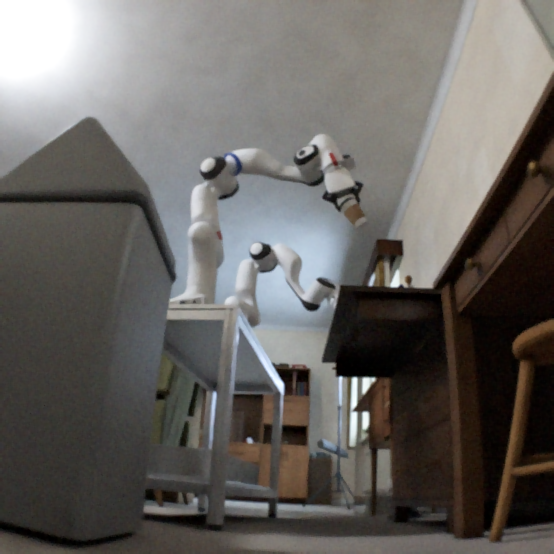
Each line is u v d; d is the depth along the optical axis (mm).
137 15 2318
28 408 643
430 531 1259
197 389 3059
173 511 1886
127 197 815
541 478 1155
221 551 761
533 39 1533
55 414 642
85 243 777
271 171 1865
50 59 2563
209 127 3186
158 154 3458
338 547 910
